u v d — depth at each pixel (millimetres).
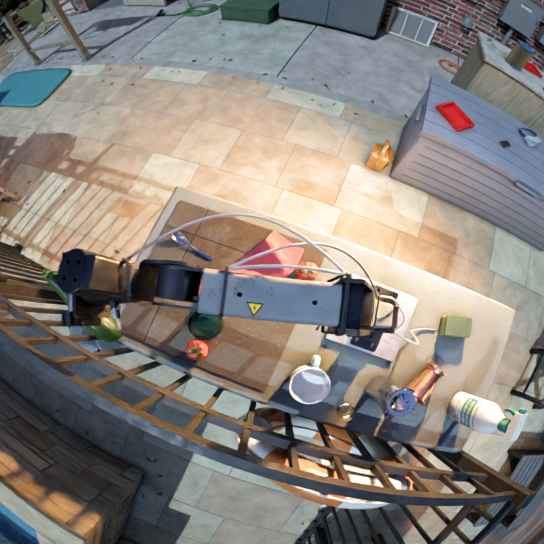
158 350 769
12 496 651
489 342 755
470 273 1746
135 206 1866
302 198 1855
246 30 2243
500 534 1029
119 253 1806
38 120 2087
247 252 815
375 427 719
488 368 739
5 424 1181
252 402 826
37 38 2583
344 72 2092
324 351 764
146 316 785
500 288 1722
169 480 1516
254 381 749
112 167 1934
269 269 793
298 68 2102
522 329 1661
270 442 600
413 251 1780
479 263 1759
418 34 2111
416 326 771
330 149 1926
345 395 739
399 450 1537
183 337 773
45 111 2107
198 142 1954
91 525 796
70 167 1951
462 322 738
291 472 444
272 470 440
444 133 1293
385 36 2232
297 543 1395
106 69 2182
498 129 1311
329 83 2062
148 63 2168
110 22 2437
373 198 1851
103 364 637
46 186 1926
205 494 1496
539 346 1629
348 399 737
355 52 2156
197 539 1404
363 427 720
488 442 1507
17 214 1889
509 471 1427
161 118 2011
